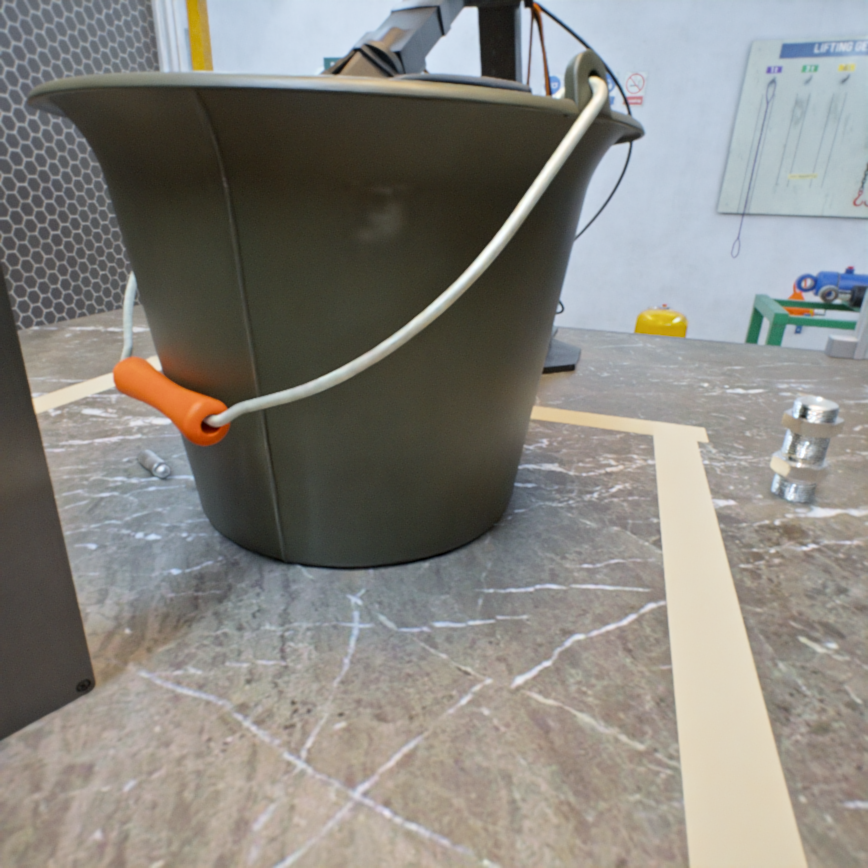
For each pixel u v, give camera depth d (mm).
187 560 345
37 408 561
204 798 213
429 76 288
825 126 3897
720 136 4130
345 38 4696
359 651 282
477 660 279
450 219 257
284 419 294
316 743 235
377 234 251
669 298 4577
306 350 275
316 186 240
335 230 248
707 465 493
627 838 205
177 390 298
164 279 286
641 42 4094
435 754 232
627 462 493
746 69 3963
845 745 244
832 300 2768
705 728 248
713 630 304
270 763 227
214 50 5064
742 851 203
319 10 4689
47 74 827
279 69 4942
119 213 297
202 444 282
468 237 264
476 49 4428
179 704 251
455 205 255
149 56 985
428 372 289
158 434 515
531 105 226
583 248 4653
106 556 347
